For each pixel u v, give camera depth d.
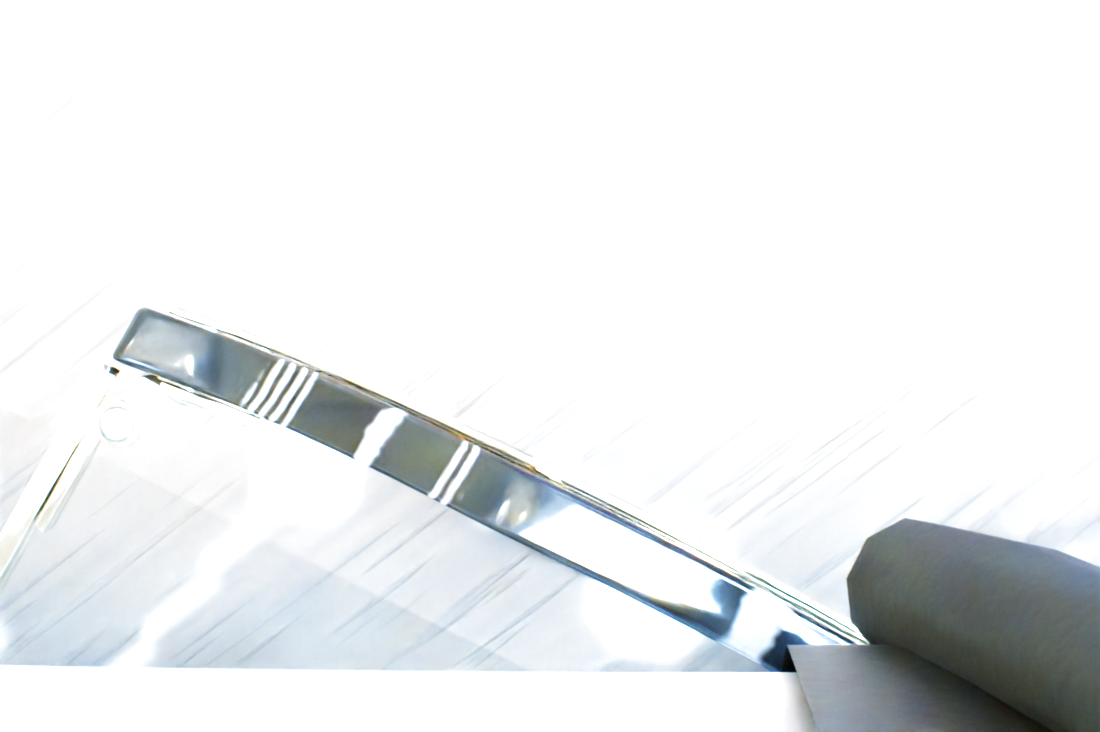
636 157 0.149
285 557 0.150
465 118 0.149
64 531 0.149
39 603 0.150
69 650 0.150
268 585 0.150
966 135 0.149
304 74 0.148
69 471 0.112
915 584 0.077
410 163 0.149
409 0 0.148
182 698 0.076
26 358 0.149
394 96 0.149
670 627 0.150
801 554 0.150
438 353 0.149
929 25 0.149
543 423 0.150
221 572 0.150
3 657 0.150
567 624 0.150
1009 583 0.071
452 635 0.150
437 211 0.149
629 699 0.076
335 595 0.150
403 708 0.075
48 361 0.149
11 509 0.149
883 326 0.150
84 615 0.150
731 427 0.150
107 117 0.148
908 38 0.149
